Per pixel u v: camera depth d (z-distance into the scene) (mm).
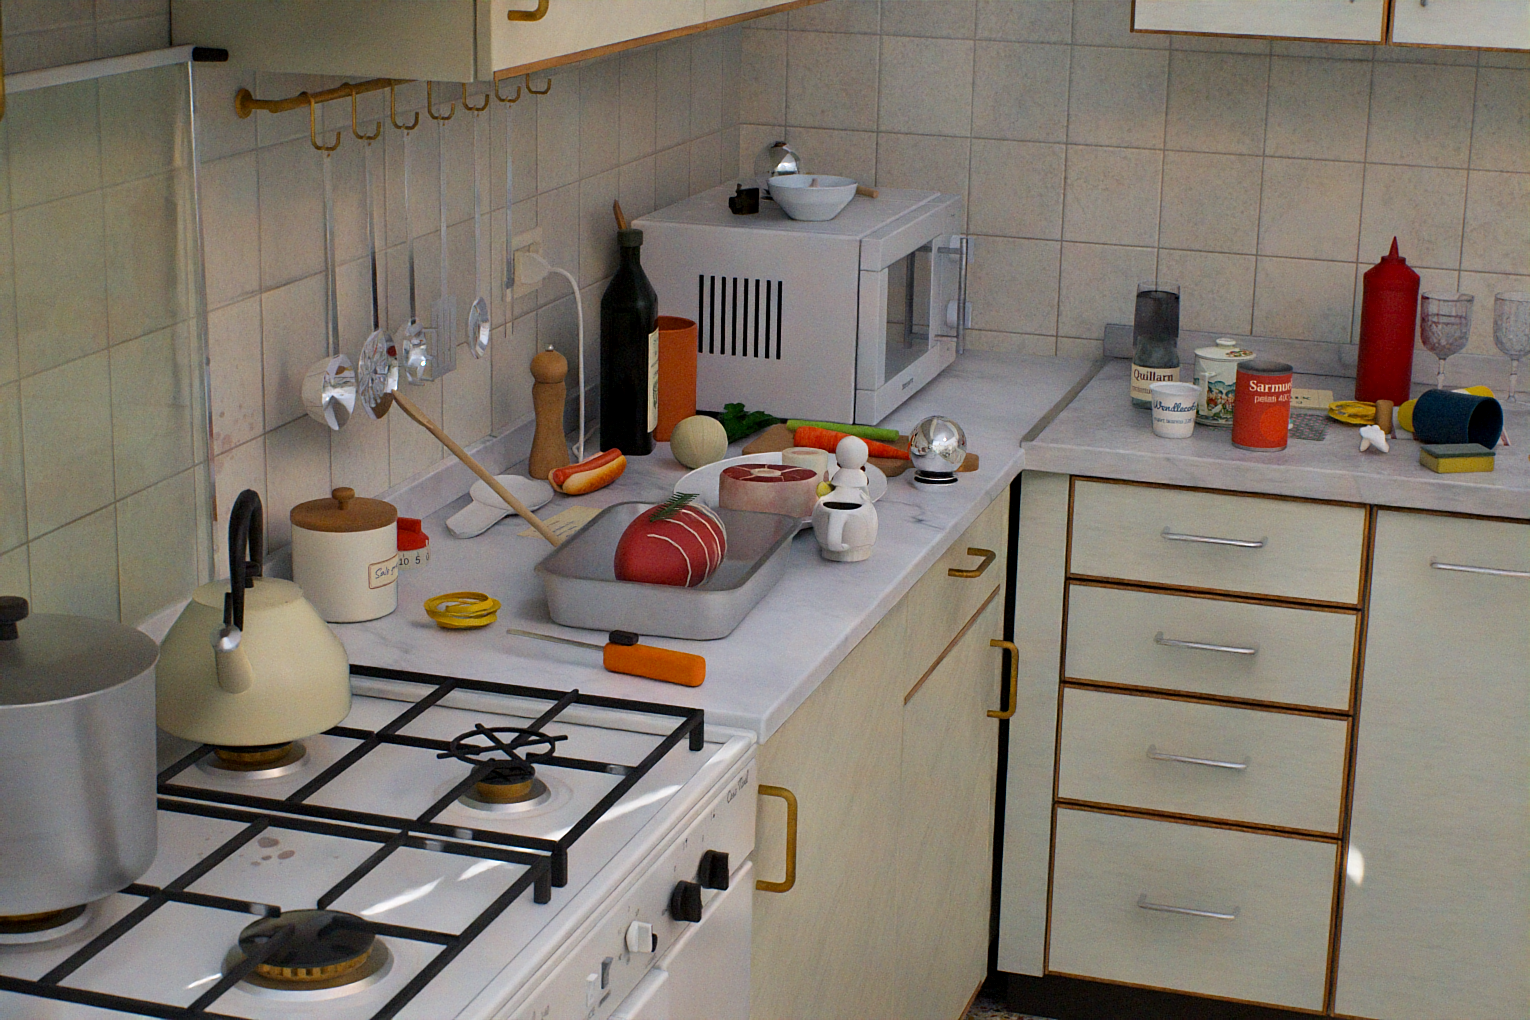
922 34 4126
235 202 2713
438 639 2744
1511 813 3531
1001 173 4142
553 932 2082
